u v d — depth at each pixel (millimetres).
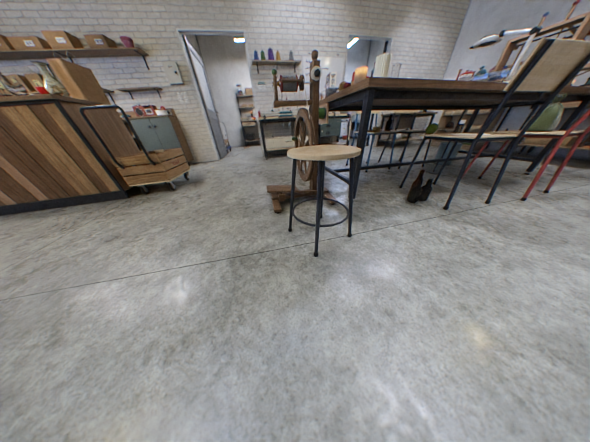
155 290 569
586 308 417
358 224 881
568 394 286
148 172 1431
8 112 997
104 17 1906
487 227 782
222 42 4306
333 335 417
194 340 422
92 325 463
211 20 2143
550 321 398
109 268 679
